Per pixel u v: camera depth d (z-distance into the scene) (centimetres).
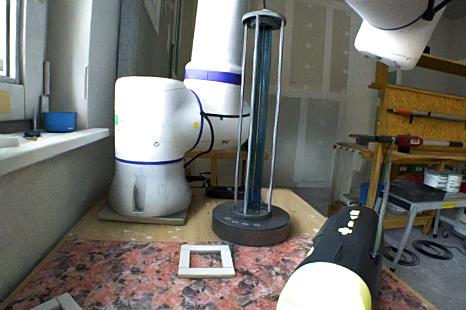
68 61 52.2
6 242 27.8
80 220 48.2
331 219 26.7
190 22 292.7
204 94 58.9
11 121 40.8
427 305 28.4
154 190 50.6
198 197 68.7
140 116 48.3
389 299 29.9
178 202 53.5
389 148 184.2
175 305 28.4
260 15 43.3
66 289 28.3
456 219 192.1
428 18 25.8
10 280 28.1
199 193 72.1
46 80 47.9
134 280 32.2
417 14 25.6
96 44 56.8
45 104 48.1
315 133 343.6
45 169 37.7
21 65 40.8
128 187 50.1
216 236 47.5
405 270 154.3
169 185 52.7
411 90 177.5
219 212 50.3
